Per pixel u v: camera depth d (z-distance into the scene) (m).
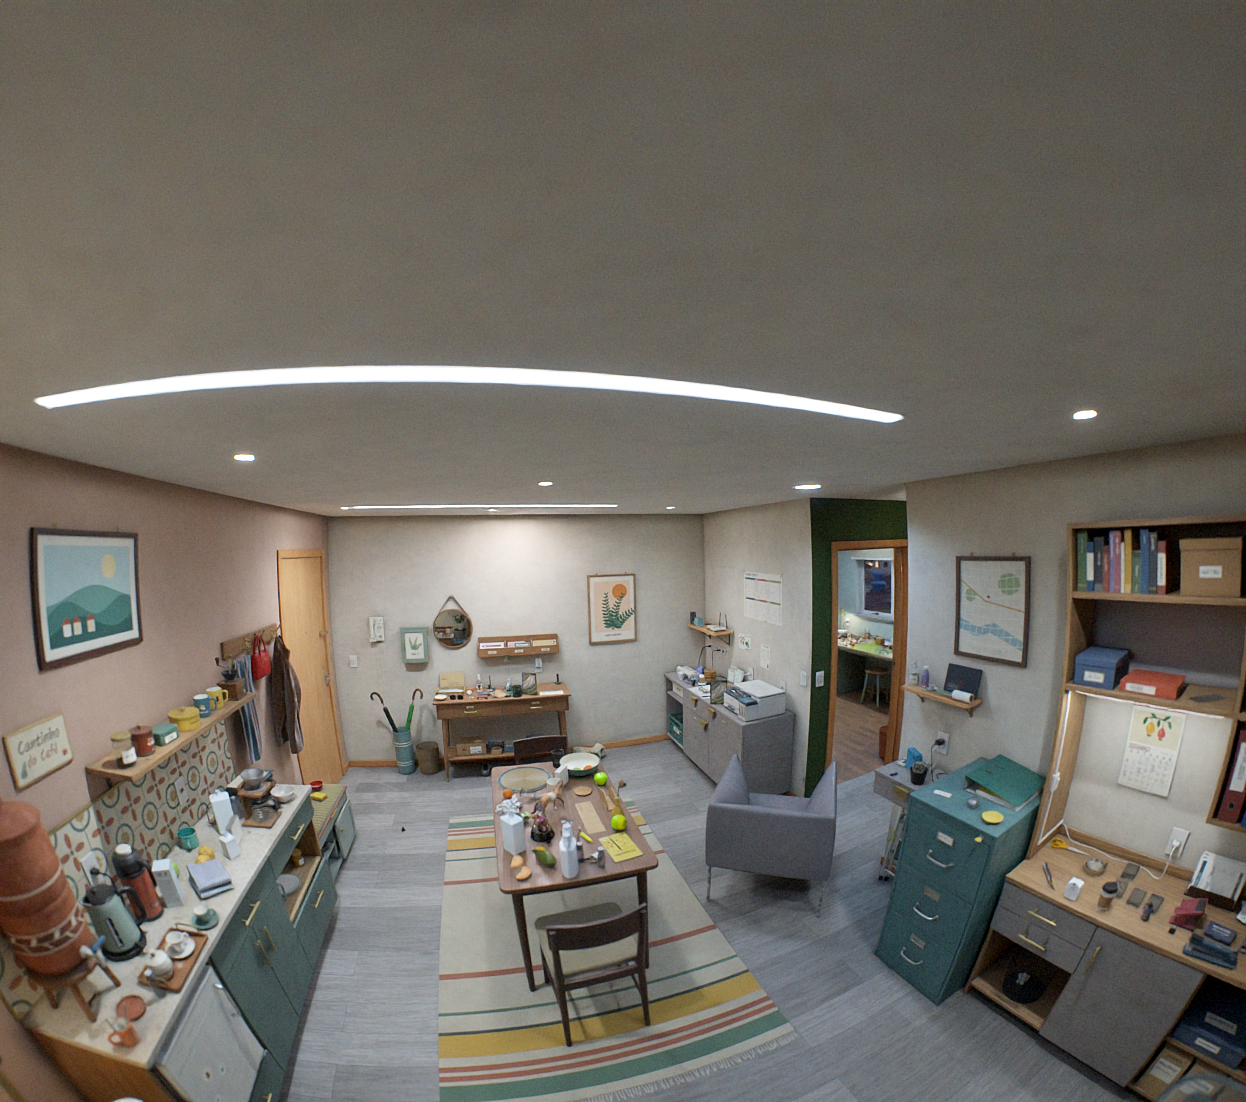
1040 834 1.262
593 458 1.635
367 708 3.852
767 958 1.740
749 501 3.514
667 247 0.433
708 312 0.580
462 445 1.331
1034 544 1.665
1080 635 1.318
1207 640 0.885
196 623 1.703
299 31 0.135
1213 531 0.887
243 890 1.070
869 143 0.265
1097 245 0.302
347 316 0.512
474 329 0.600
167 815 1.168
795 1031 1.253
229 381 0.634
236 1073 0.507
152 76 0.110
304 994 1.158
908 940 1.457
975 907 1.201
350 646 3.836
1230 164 0.114
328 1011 1.172
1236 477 0.791
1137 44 0.084
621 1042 1.275
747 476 2.156
